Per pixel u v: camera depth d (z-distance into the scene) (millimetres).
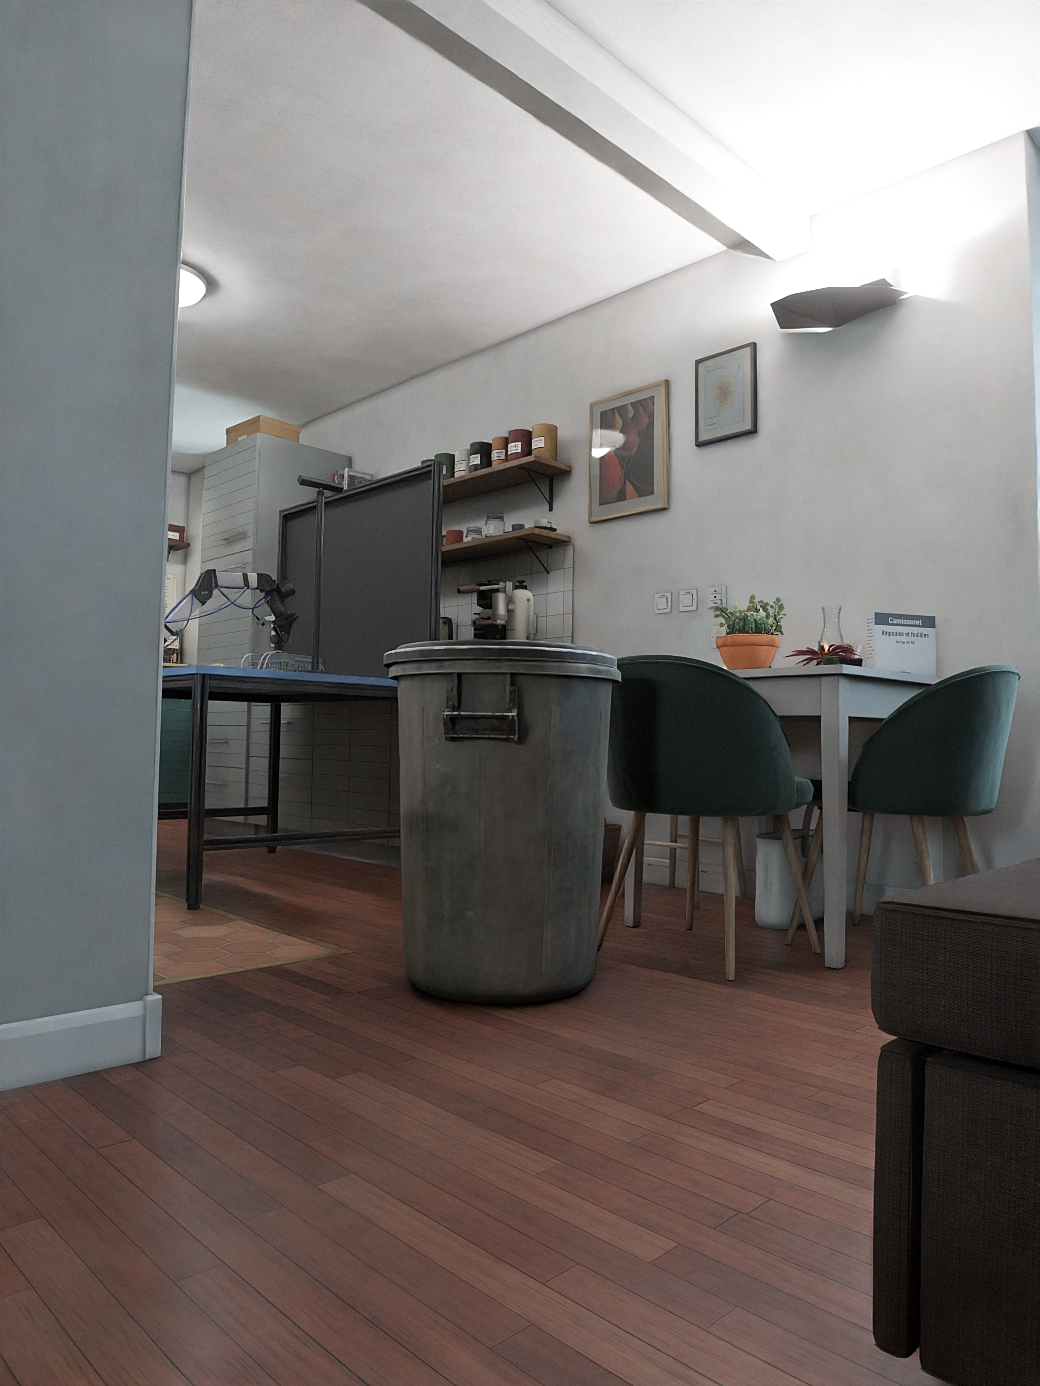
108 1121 1301
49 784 1473
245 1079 1481
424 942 1968
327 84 2674
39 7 1477
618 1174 1177
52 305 1490
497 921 1903
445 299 4024
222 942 2466
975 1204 692
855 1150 1252
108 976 1530
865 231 3154
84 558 1520
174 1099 1390
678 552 3655
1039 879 849
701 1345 834
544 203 3277
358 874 3756
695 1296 912
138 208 1593
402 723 2056
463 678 1922
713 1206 1096
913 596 2985
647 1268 961
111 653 1548
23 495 1455
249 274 3819
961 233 2920
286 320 4248
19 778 1442
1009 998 682
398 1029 1759
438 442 4753
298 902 3092
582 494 4031
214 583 3584
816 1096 1449
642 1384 781
